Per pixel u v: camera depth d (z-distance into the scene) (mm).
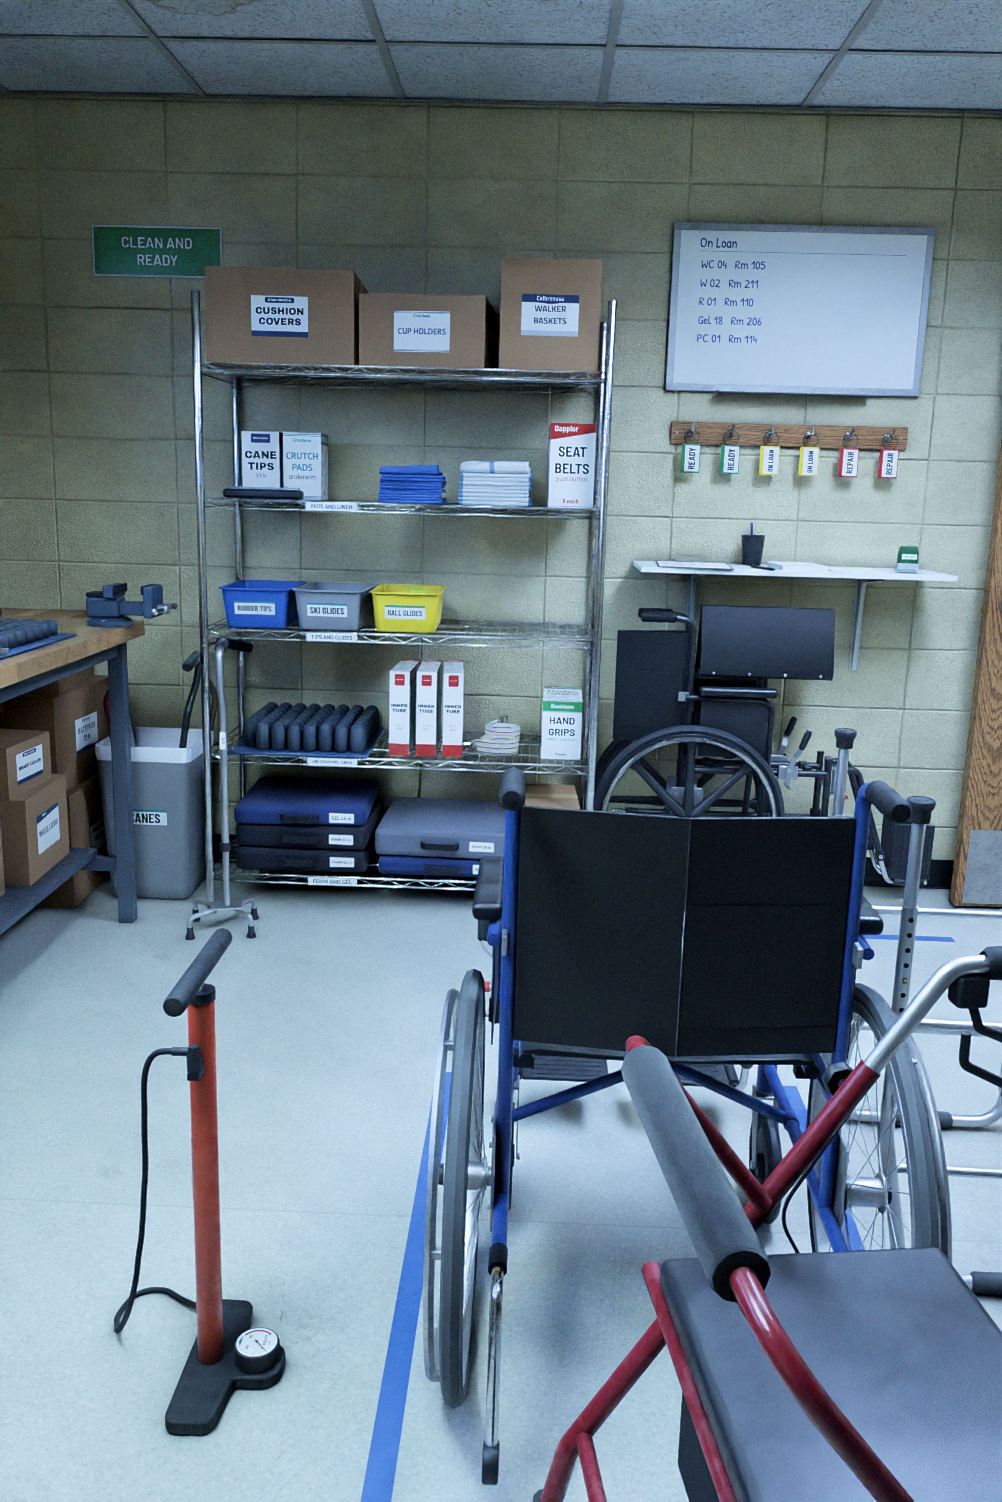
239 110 3634
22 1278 1972
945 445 3776
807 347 3715
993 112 3559
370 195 3673
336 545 3902
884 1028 1634
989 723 3751
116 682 3396
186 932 3493
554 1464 1274
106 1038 2821
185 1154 2347
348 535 3894
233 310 3347
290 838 3642
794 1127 1956
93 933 3466
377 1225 2140
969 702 3946
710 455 3805
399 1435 1668
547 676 3972
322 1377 1773
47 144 3671
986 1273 1998
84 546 3929
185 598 3955
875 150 3602
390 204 3677
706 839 1601
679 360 3735
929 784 4009
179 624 3974
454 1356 1496
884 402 3754
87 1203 2180
